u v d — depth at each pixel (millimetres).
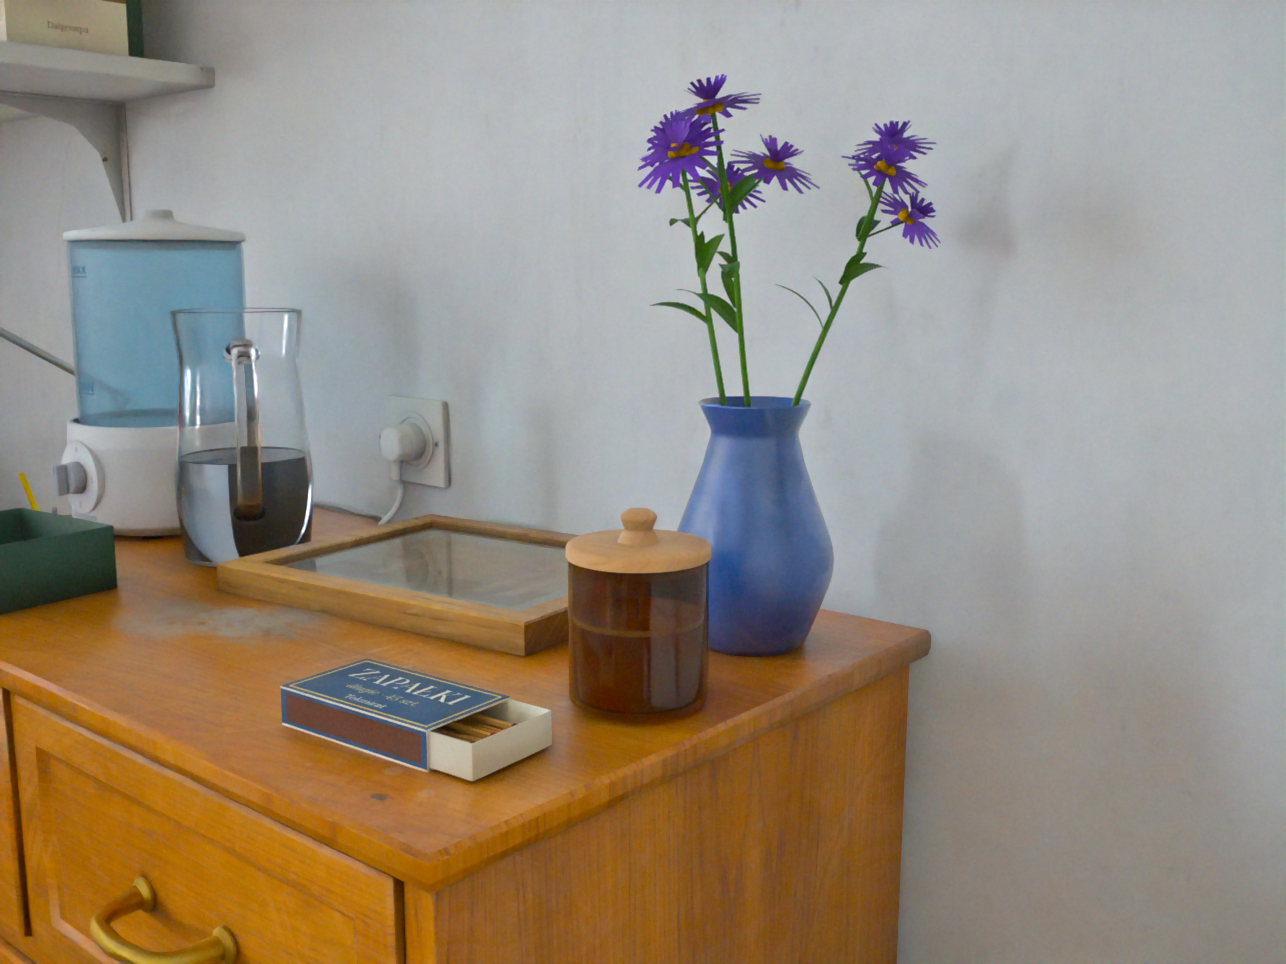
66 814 795
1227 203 737
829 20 889
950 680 894
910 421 889
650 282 1023
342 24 1230
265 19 1308
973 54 825
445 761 620
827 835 825
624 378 1054
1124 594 806
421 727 627
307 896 626
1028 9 798
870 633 868
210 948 672
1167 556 786
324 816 582
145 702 726
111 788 747
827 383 928
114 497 1144
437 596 874
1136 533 796
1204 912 798
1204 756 786
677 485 1032
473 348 1168
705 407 806
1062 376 814
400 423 1233
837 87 892
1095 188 785
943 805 911
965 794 898
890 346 891
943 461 876
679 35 974
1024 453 838
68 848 800
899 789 897
